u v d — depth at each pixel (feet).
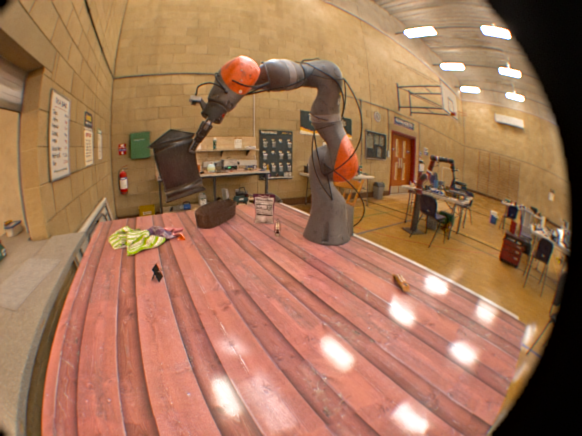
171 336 1.769
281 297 2.350
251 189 16.921
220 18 12.412
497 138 23.707
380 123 20.397
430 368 1.147
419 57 21.319
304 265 2.992
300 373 1.412
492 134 24.719
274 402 1.183
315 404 1.133
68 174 4.873
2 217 3.827
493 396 0.496
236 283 2.616
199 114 14.152
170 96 13.101
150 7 10.273
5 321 1.273
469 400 0.653
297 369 1.452
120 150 12.821
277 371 1.447
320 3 14.448
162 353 1.569
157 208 14.735
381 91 19.541
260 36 13.883
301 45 15.204
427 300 1.980
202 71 13.340
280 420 1.041
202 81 13.557
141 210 13.060
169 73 12.526
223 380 1.370
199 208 4.606
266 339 1.779
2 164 3.519
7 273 2.108
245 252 3.388
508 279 5.555
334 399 1.147
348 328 1.820
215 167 15.454
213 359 1.561
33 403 1.224
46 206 3.530
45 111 3.130
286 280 2.663
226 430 0.973
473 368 0.912
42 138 3.183
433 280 2.324
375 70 18.622
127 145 12.932
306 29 14.890
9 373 0.758
